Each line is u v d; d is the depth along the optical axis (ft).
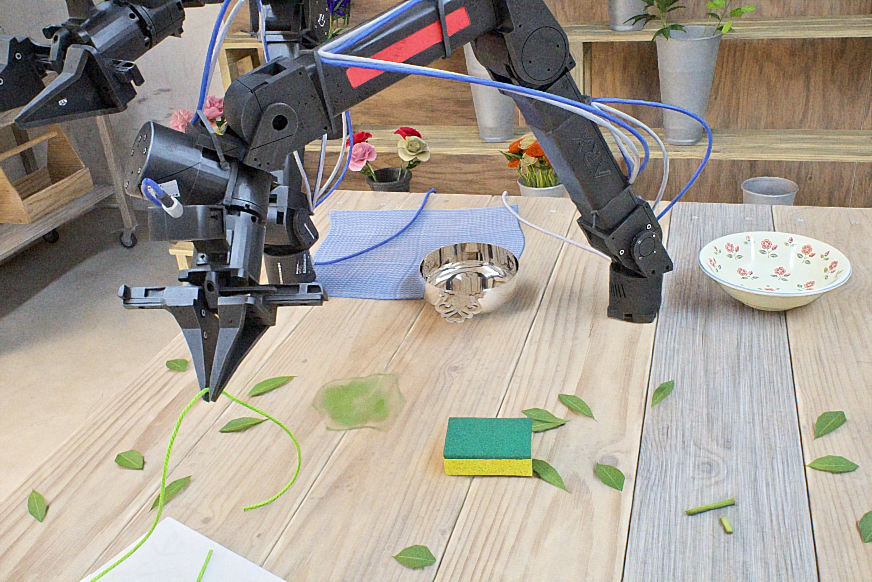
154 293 2.312
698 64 8.063
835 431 2.575
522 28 2.453
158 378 3.147
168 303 2.186
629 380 2.900
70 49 2.285
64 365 9.135
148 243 12.010
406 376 3.030
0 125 9.386
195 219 1.998
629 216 2.980
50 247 12.158
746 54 9.670
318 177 3.601
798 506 2.304
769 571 2.111
